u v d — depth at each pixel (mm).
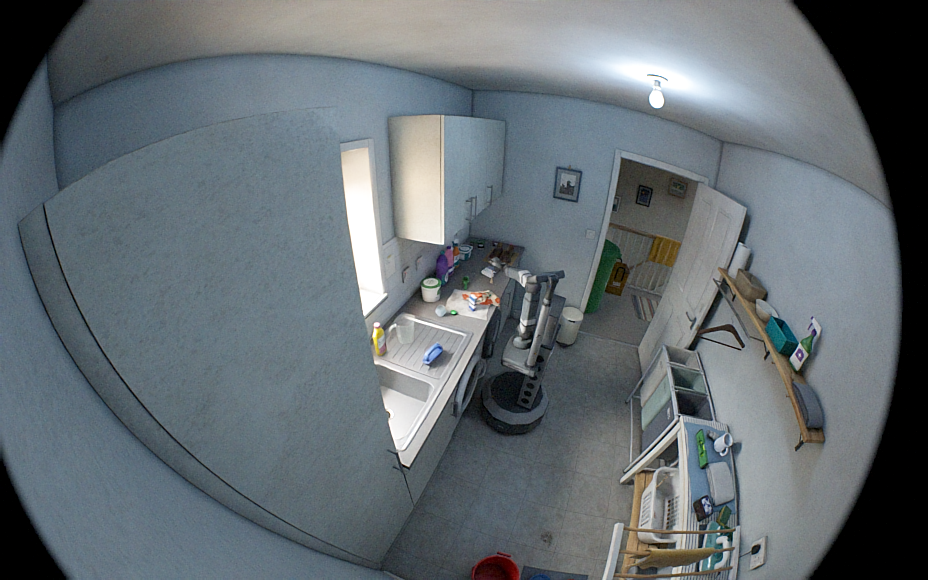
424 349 1684
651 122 1673
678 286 2061
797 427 431
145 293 204
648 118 1668
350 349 617
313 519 575
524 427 2028
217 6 217
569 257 2706
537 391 1985
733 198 1332
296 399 482
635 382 2447
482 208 2174
